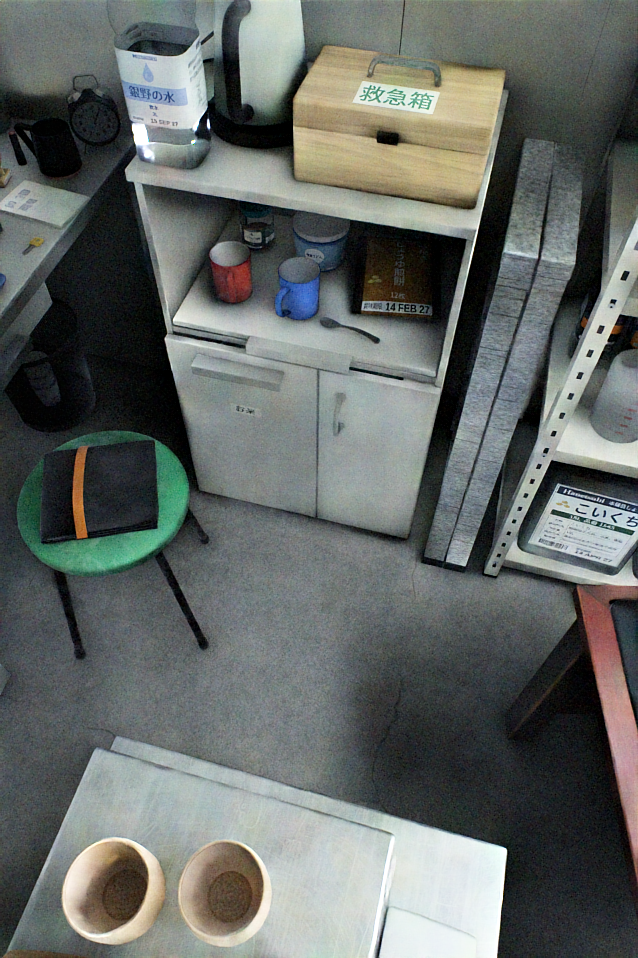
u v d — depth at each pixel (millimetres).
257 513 1818
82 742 1485
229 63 984
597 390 1391
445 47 1237
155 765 620
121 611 1657
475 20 1191
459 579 1716
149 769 617
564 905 1326
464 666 1591
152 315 1890
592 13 1140
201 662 1588
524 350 1182
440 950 575
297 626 1641
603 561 1593
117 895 555
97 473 1333
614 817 1415
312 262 1330
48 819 1399
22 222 1337
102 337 2017
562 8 1145
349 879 571
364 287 1366
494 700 1547
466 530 1596
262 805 602
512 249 1053
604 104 1243
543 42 1191
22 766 1456
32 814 1404
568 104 1258
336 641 1621
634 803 879
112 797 604
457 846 664
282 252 1484
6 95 1541
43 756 1468
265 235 1449
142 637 1621
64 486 1311
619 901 1331
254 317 1369
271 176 1086
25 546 1754
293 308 1340
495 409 1298
